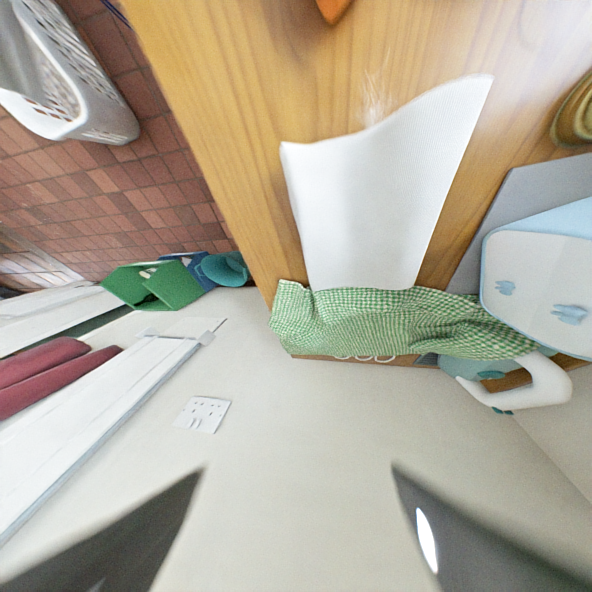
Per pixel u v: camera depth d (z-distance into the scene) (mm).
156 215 1071
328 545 248
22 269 1754
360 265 231
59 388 535
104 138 792
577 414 273
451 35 105
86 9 543
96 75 603
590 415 259
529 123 127
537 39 103
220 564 242
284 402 449
